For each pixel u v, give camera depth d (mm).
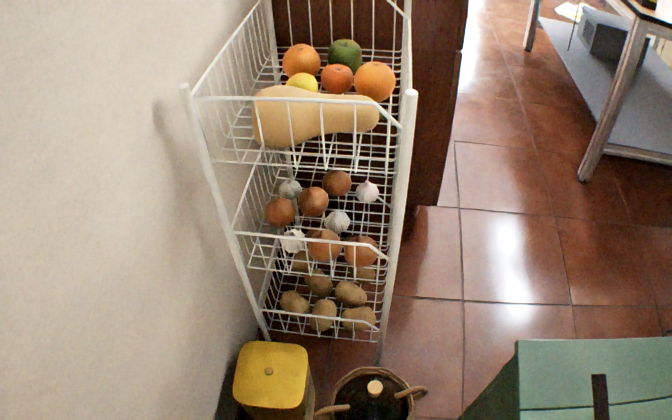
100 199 450
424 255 1387
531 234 1411
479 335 1181
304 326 1138
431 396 1073
